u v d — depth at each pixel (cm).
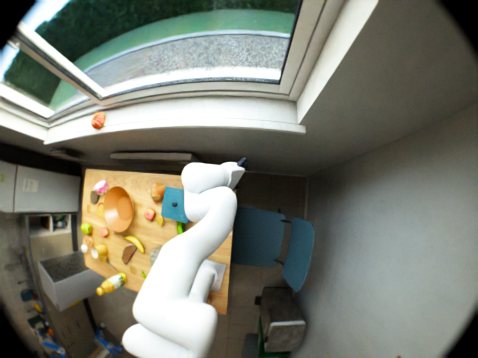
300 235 76.4
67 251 121.8
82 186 158.3
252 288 137.2
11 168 45.0
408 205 34.9
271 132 58.7
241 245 100.2
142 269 72.0
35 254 68.0
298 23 20.5
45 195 94.3
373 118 34.4
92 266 72.6
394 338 19.1
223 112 50.3
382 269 40.9
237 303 135.4
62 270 82.4
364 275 50.6
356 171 70.6
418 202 30.4
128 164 107.0
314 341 66.9
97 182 79.4
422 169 29.2
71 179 137.7
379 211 50.7
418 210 30.0
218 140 72.5
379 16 8.1
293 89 43.6
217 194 31.8
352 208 71.8
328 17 16.6
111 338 126.1
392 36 9.9
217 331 130.7
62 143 68.9
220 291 69.5
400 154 39.7
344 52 17.9
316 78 31.7
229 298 136.5
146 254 73.0
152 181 77.6
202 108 50.9
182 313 16.2
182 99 51.8
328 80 26.1
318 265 99.0
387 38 10.8
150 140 74.5
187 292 20.8
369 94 25.7
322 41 23.2
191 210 35.1
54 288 58.7
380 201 50.8
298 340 74.0
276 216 101.9
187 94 50.3
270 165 117.1
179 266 22.1
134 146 85.3
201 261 26.3
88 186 79.5
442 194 20.7
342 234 77.6
